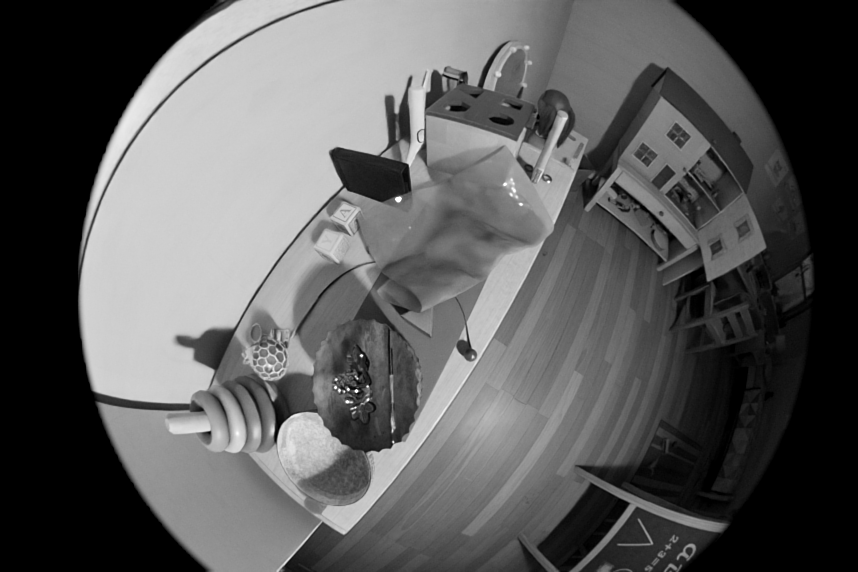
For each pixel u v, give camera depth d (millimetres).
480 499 852
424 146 381
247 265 264
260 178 212
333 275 304
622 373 1073
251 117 142
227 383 184
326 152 288
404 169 269
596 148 1292
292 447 207
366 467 212
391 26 178
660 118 568
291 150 229
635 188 1000
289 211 294
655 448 880
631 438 933
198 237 160
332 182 343
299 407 244
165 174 76
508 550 704
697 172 626
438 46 281
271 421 201
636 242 1376
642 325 1170
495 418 1003
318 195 332
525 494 857
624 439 936
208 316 217
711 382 1005
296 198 292
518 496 854
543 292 1213
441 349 278
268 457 211
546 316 1171
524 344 1122
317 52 142
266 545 82
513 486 877
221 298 235
